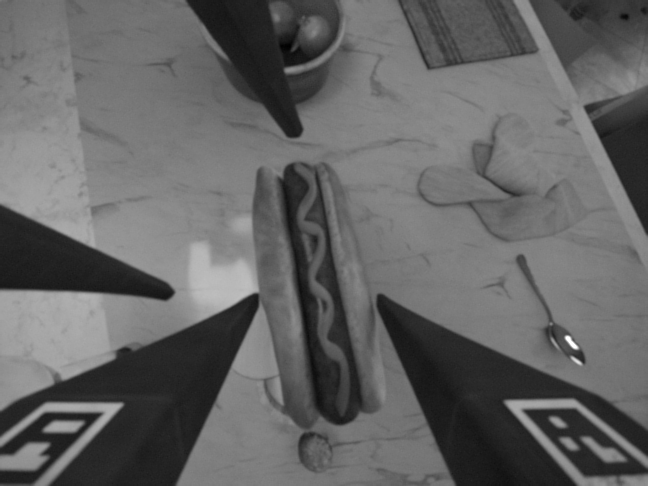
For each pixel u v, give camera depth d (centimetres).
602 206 43.8
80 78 36.5
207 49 40.0
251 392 31.4
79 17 38.4
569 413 5.1
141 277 6.6
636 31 195.5
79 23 38.2
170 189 35.0
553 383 6.1
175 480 5.6
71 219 32.8
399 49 44.9
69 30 37.8
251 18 6.8
